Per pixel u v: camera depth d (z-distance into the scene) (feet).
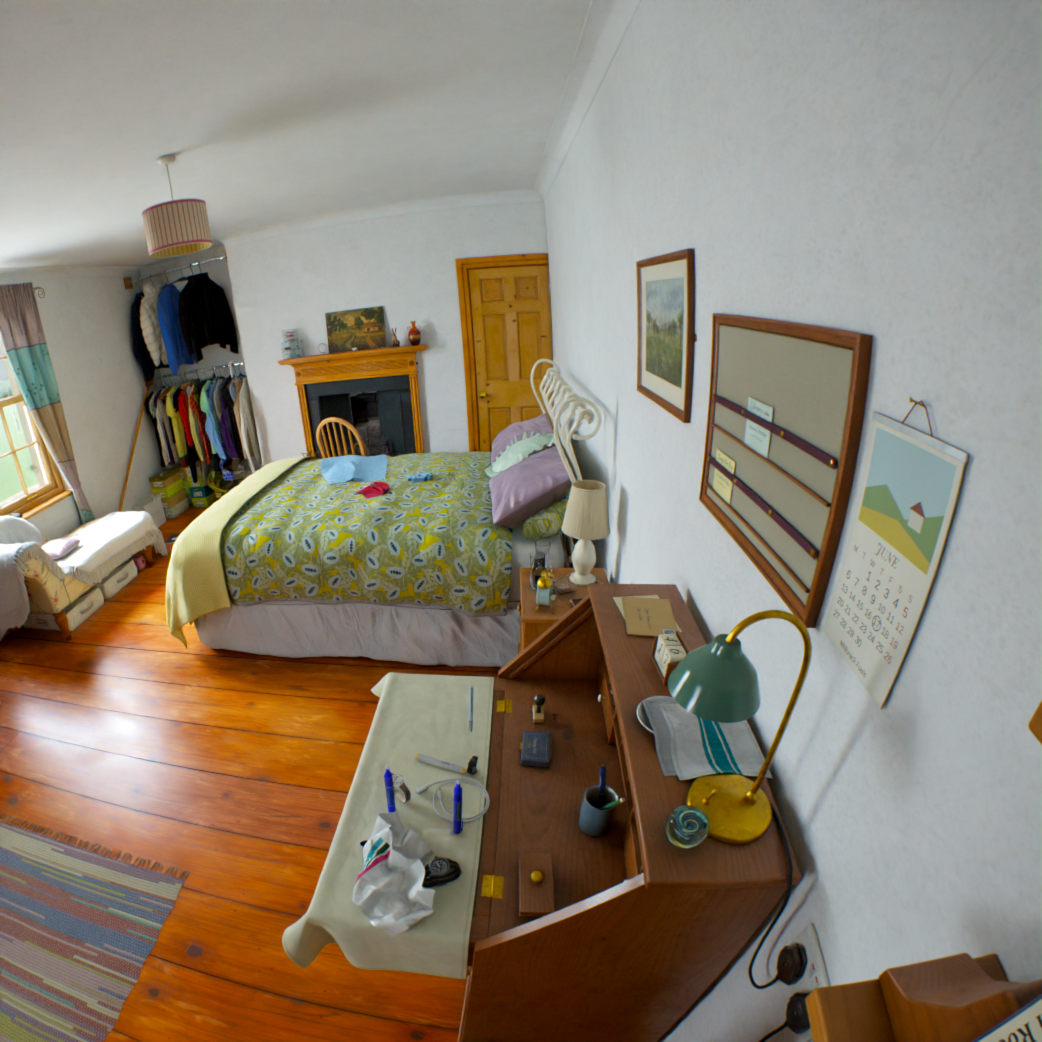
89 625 11.993
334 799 6.796
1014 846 0.689
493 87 5.246
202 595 9.397
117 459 16.162
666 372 4.110
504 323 13.476
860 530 1.607
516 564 7.889
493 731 4.135
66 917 5.400
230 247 14.309
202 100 4.924
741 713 1.690
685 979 2.301
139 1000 4.500
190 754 7.865
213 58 3.963
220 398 16.347
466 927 2.722
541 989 2.649
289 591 8.979
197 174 7.793
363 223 13.110
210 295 15.560
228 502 10.329
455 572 7.988
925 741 1.166
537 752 3.783
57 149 5.259
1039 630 0.722
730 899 1.899
